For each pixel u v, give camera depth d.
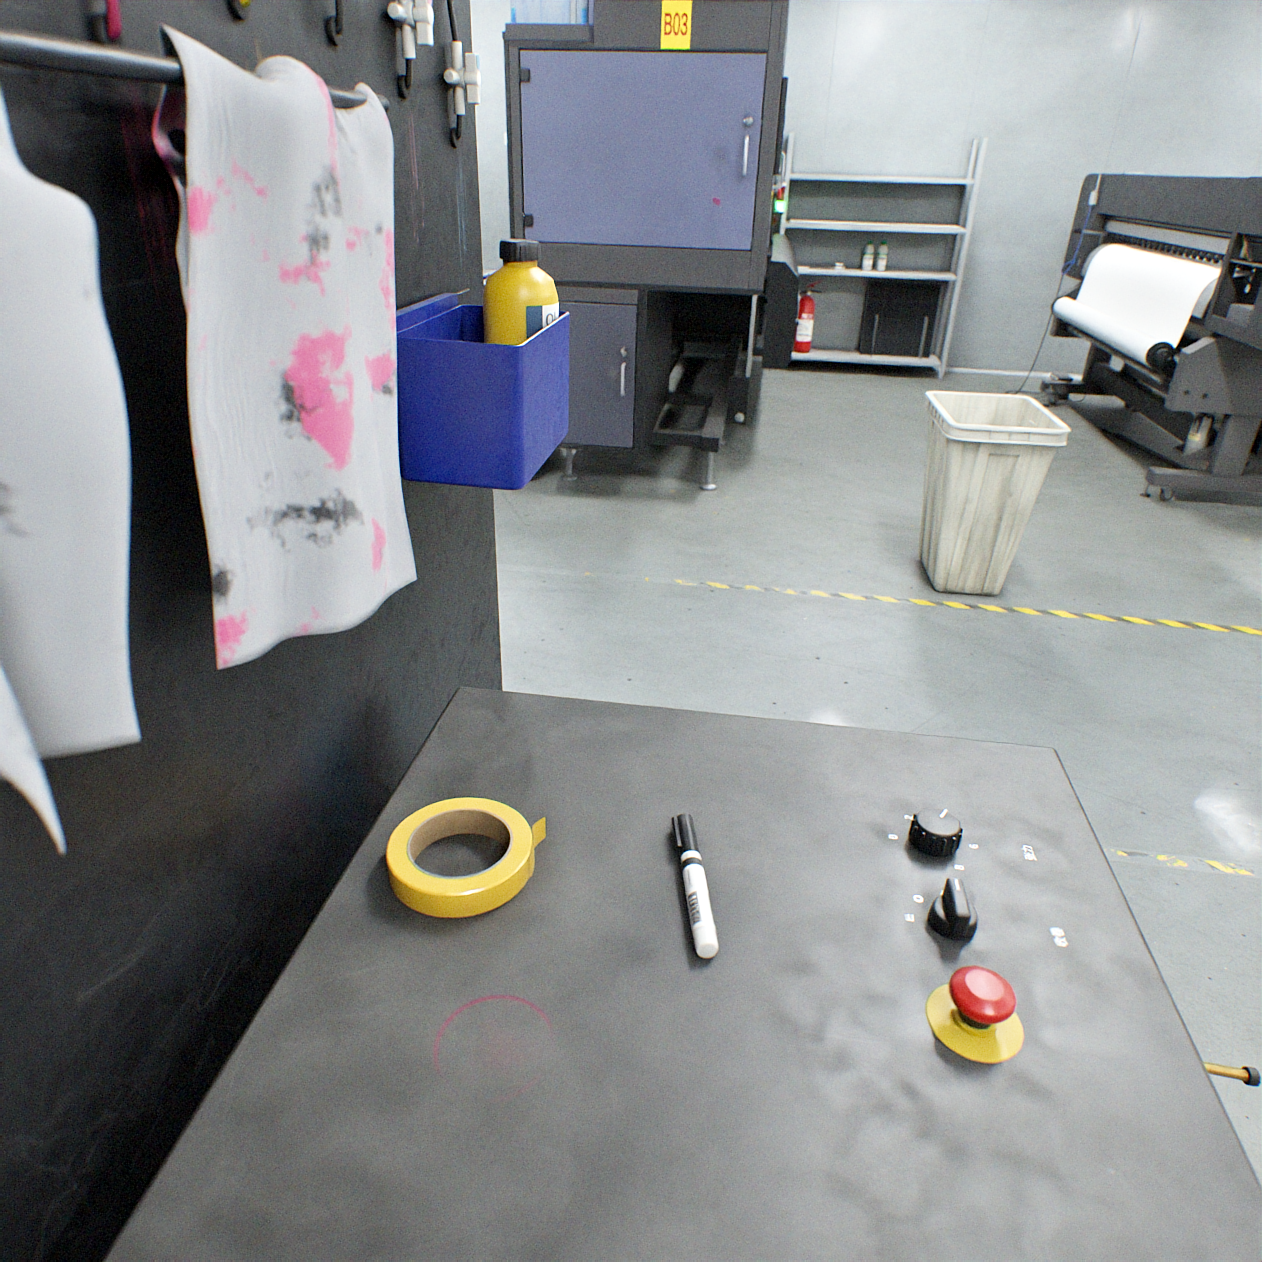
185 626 0.529
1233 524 4.008
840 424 5.391
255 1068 0.534
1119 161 6.139
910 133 6.246
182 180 0.483
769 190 3.271
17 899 0.420
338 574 0.582
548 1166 0.487
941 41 5.980
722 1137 0.504
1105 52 5.876
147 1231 0.452
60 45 0.350
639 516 3.897
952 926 0.629
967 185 6.296
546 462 4.558
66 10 0.401
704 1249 0.451
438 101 0.838
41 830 0.431
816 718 2.504
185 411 0.510
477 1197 0.471
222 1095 0.518
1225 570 3.533
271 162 0.471
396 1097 0.520
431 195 0.842
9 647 0.345
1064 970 0.616
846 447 4.950
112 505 0.348
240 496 0.509
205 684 0.554
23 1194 0.441
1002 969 0.615
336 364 0.544
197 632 0.541
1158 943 1.801
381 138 0.613
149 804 0.511
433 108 0.828
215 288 0.466
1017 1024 0.574
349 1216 0.461
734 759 0.825
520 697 0.910
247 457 0.509
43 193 0.310
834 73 6.152
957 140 6.224
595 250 3.455
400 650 0.871
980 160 5.943
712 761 0.821
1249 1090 1.515
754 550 3.587
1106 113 6.026
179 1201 0.465
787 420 5.443
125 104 0.442
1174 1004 0.594
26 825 0.422
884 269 6.496
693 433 4.145
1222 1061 1.564
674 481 4.340
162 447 0.493
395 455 0.691
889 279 6.692
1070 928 0.650
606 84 3.194
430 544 0.927
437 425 0.762
